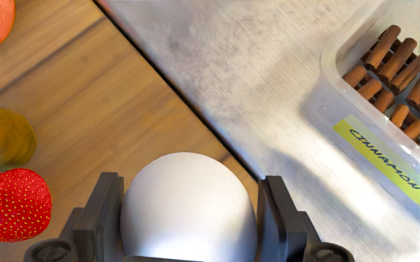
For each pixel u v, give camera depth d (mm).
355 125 242
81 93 284
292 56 304
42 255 108
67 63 288
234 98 293
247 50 302
